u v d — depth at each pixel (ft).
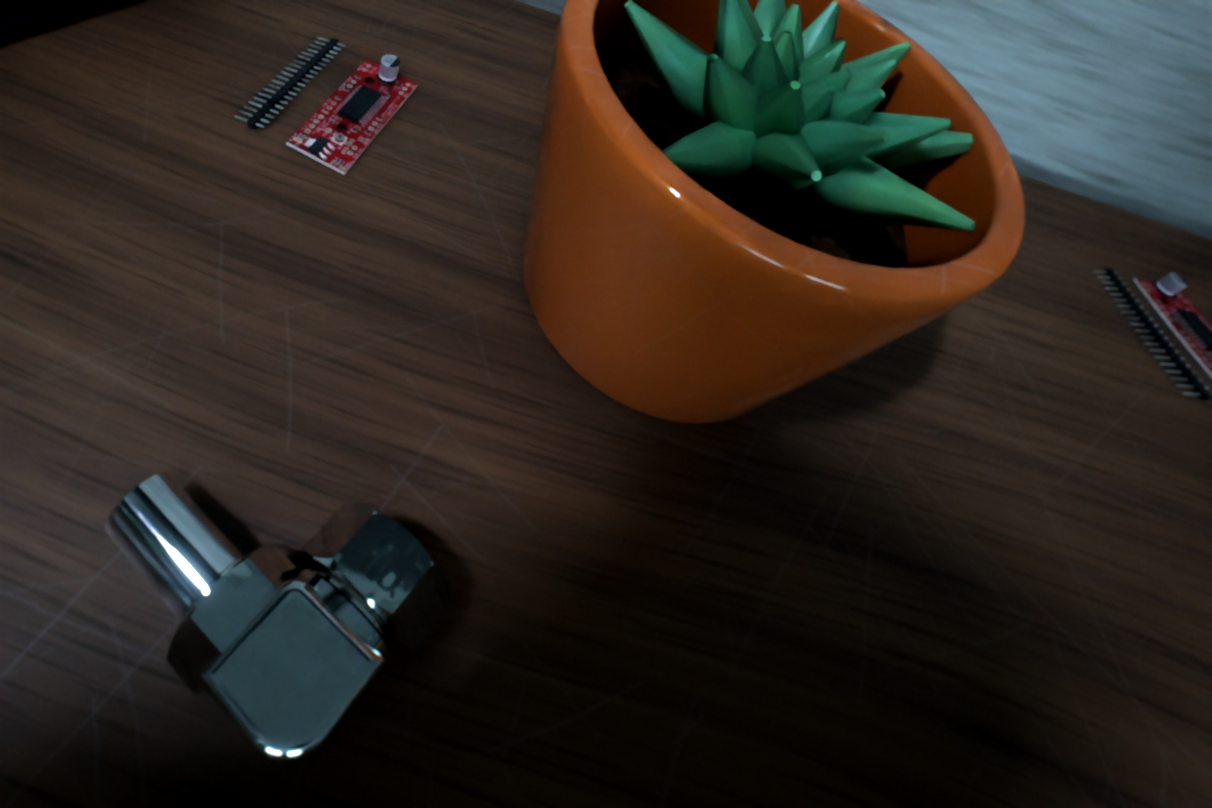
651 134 0.571
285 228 0.659
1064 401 0.685
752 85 0.495
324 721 0.339
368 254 0.658
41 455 0.463
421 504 0.501
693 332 0.458
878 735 0.440
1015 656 0.494
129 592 0.416
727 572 0.502
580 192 0.482
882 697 0.457
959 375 0.685
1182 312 0.810
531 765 0.394
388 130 0.780
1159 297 0.837
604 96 0.454
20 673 0.375
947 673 0.476
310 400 0.543
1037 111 0.976
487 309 0.641
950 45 0.954
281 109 0.768
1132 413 0.691
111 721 0.369
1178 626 0.539
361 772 0.376
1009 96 0.975
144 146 0.690
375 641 0.377
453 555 0.478
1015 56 0.938
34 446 0.466
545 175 0.546
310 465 0.505
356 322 0.604
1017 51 0.933
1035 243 0.869
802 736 0.431
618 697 0.429
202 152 0.701
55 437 0.474
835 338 0.419
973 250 0.422
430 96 0.834
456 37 0.926
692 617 0.474
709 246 0.401
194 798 0.355
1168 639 0.530
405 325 0.612
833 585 0.507
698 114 0.535
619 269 0.473
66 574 0.415
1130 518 0.600
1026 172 1.039
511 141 0.808
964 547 0.549
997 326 0.746
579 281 0.523
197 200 0.658
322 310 0.605
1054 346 0.740
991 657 0.490
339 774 0.374
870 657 0.474
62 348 0.524
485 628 0.446
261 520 0.468
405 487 0.508
